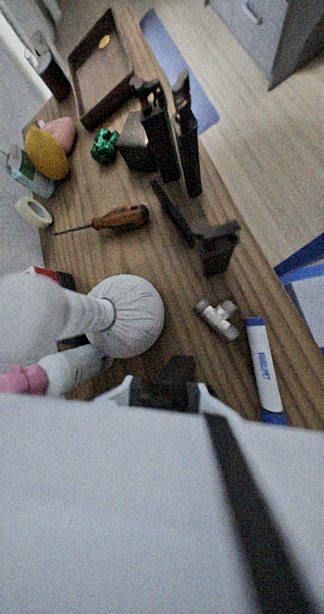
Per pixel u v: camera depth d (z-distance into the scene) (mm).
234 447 53
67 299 84
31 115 484
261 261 169
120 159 265
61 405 73
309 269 685
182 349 190
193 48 1218
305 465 54
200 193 204
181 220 162
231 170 999
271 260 859
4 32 1033
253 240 175
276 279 162
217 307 168
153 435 60
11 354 67
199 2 1247
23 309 65
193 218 204
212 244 107
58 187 321
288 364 151
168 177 218
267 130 947
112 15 289
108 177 271
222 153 1034
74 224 290
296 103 907
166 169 206
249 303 169
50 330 71
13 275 73
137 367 209
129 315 137
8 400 74
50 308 69
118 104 275
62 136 294
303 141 871
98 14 1737
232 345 170
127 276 166
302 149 868
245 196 948
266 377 142
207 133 1091
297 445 61
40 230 327
